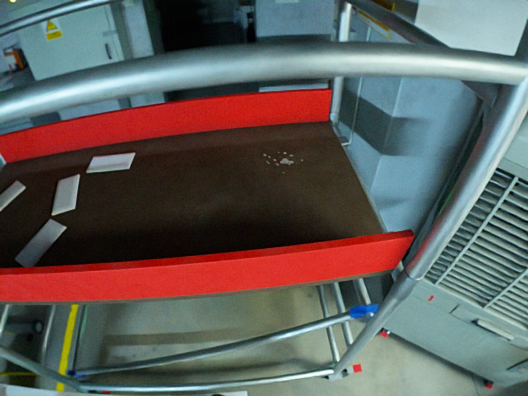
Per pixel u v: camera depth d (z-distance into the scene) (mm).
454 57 239
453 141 1212
